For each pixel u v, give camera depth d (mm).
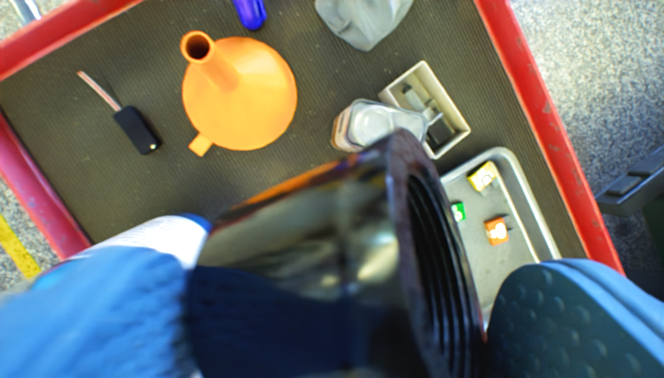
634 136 1356
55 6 1053
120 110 318
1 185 1094
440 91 335
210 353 52
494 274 396
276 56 328
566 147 355
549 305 51
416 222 80
